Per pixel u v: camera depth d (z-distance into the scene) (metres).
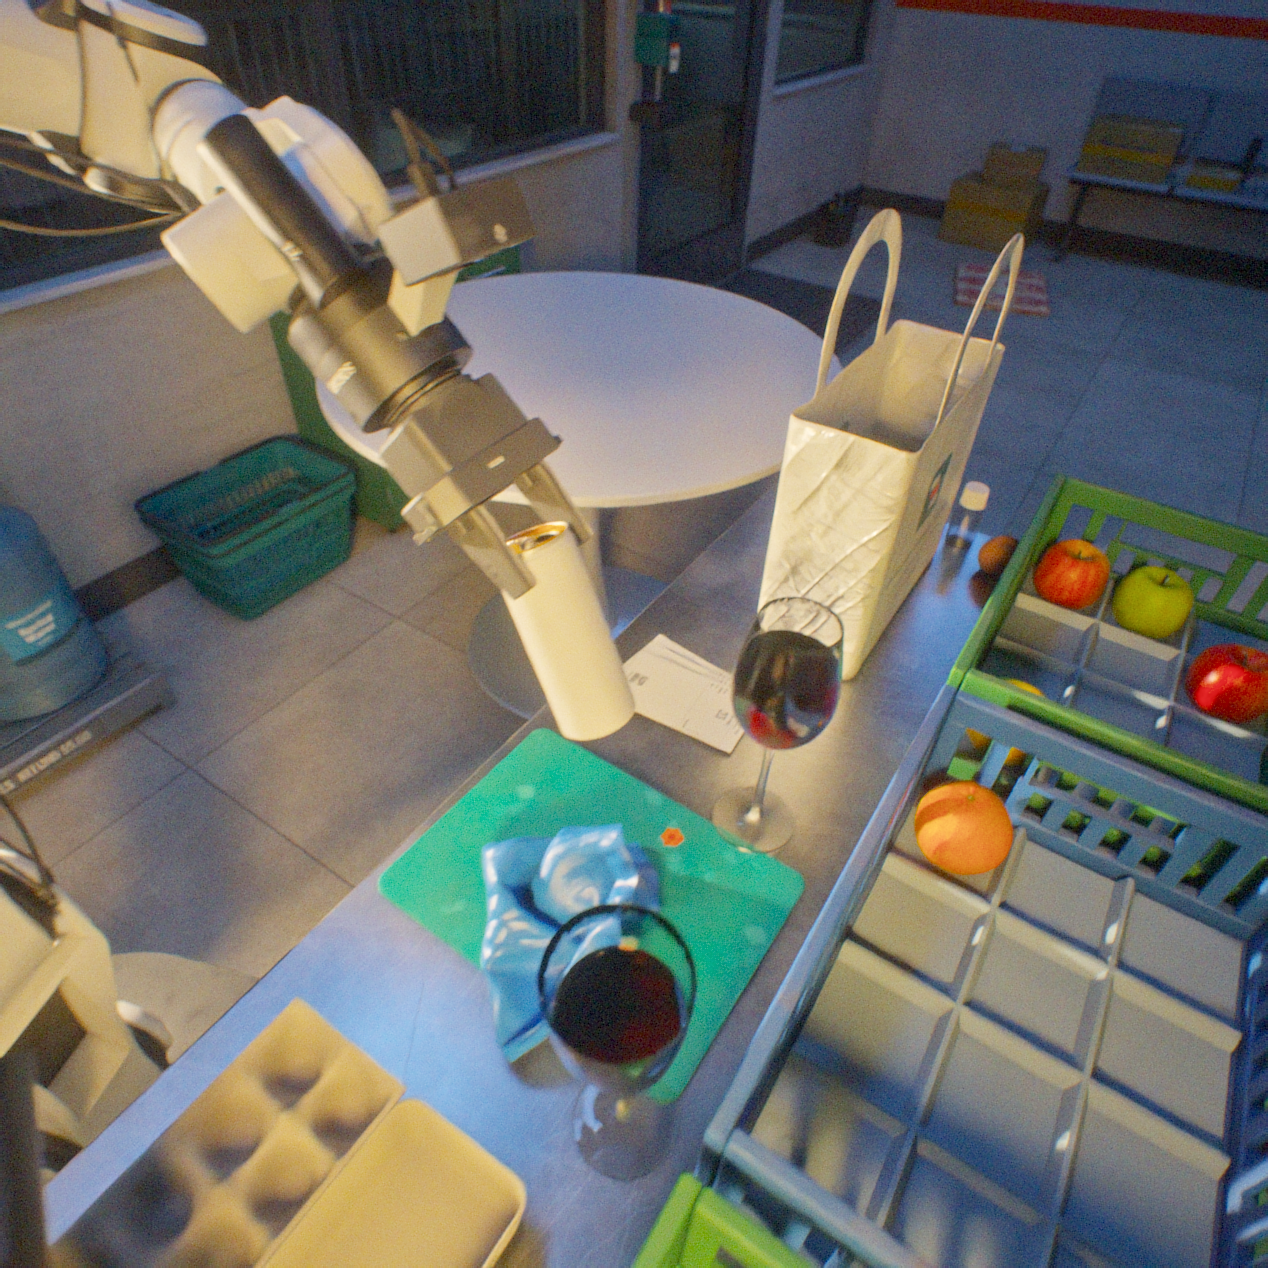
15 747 1.642
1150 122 4.142
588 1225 0.500
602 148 3.003
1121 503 0.919
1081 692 0.839
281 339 2.154
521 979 0.595
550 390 1.486
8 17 0.551
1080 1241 0.481
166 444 2.050
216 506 2.236
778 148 4.130
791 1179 0.410
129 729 1.816
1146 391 3.315
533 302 1.808
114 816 1.646
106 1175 0.512
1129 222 4.581
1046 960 0.621
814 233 4.794
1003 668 0.862
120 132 0.600
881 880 0.668
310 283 0.445
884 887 0.663
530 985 0.594
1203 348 3.676
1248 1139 0.514
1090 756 0.629
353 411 0.496
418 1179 0.512
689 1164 0.527
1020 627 0.913
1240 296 4.216
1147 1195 0.508
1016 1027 0.583
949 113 4.769
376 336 0.471
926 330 0.898
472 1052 0.573
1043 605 0.929
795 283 4.134
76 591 2.002
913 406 0.952
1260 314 4.027
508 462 0.511
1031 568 0.998
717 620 0.930
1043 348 3.614
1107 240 4.681
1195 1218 0.500
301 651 2.020
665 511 2.541
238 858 1.584
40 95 0.577
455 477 0.483
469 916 0.646
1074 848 0.686
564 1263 0.486
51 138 0.603
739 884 0.675
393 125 2.961
